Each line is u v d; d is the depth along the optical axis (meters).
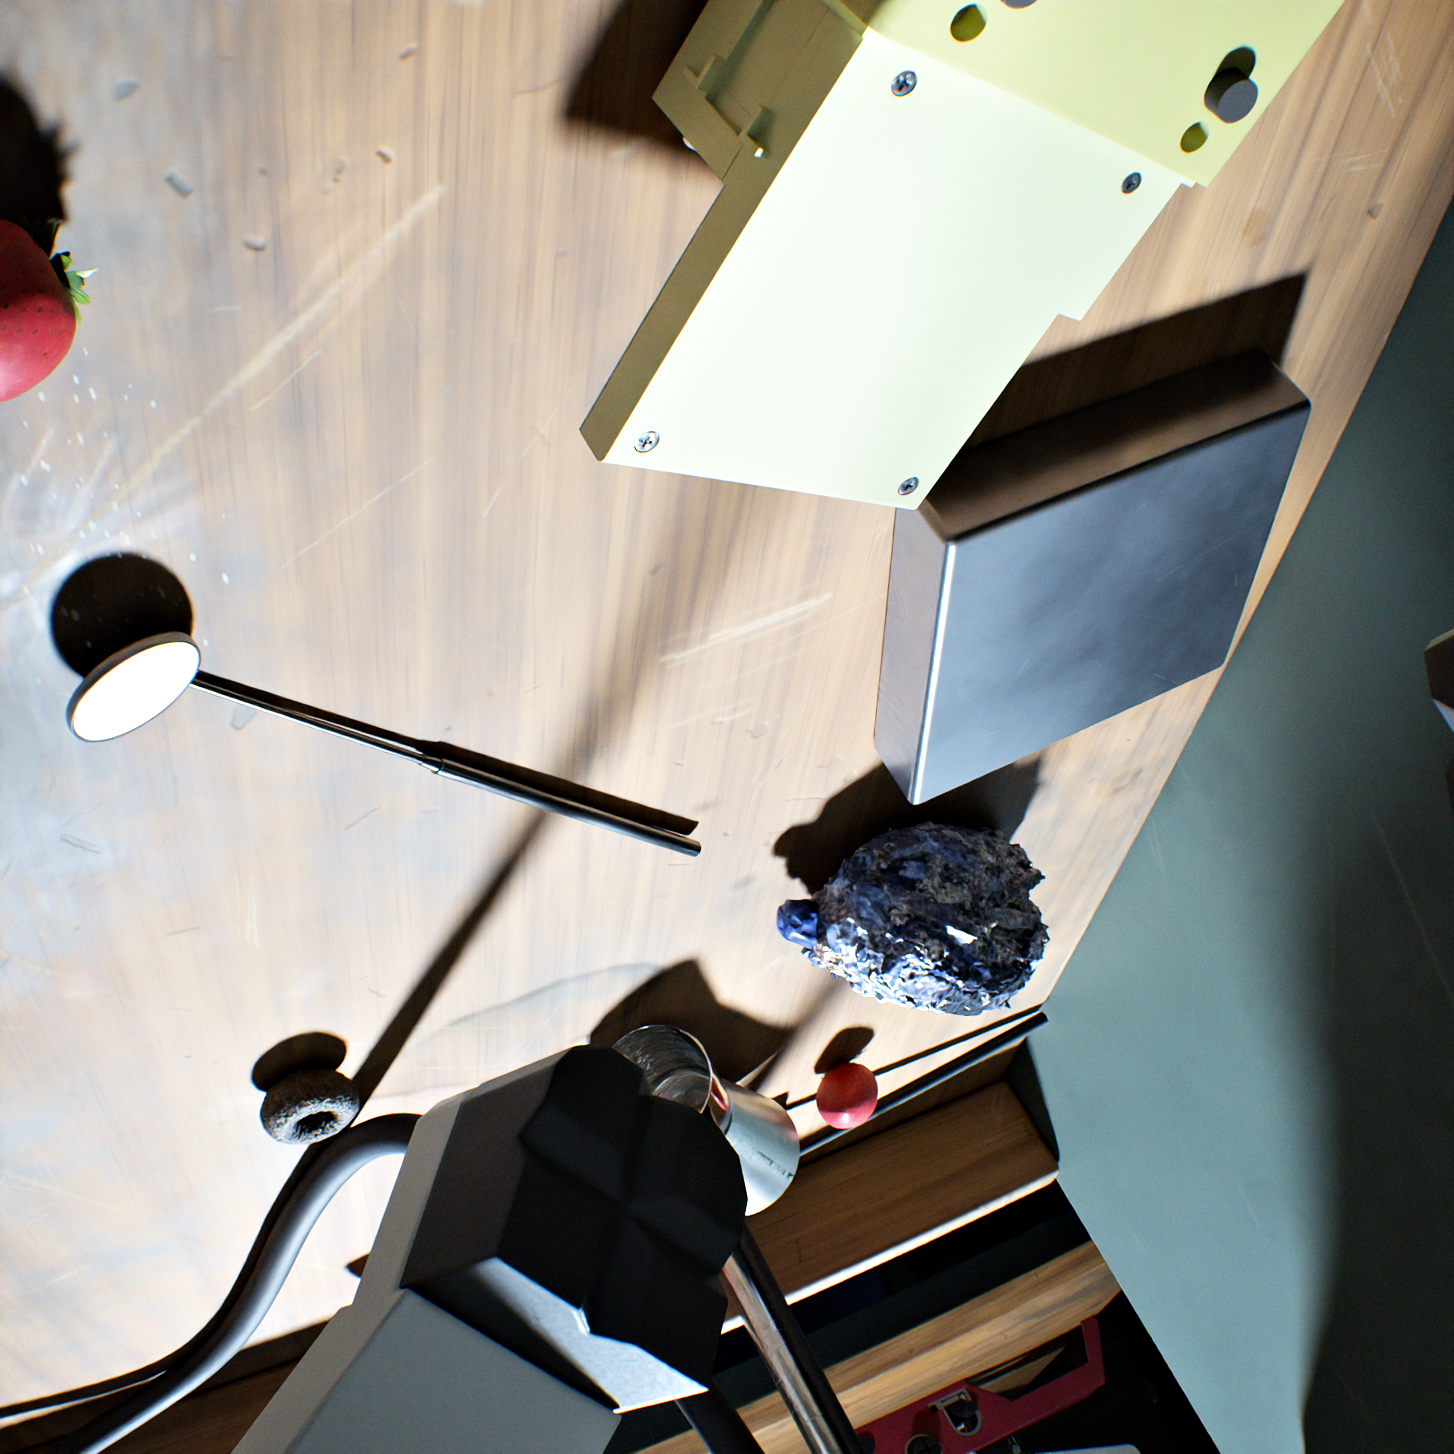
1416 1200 0.469
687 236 0.265
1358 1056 0.480
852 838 0.458
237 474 0.258
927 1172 0.663
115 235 0.213
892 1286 2.418
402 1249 0.096
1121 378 0.351
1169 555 0.374
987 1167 0.668
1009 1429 1.863
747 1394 1.628
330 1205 0.488
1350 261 0.356
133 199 0.210
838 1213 0.647
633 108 0.239
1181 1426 5.395
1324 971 0.486
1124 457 0.343
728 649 0.361
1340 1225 0.508
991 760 0.411
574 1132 0.098
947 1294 1.725
